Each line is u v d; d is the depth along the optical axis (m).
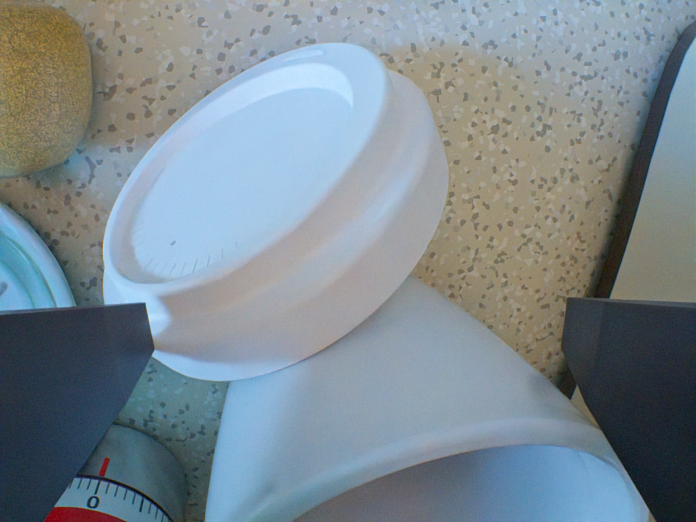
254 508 0.065
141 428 0.186
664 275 0.158
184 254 0.099
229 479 0.080
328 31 0.152
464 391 0.074
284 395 0.088
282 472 0.069
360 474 0.062
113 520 0.137
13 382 0.055
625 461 0.063
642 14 0.167
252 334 0.085
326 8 0.149
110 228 0.116
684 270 0.149
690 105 0.152
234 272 0.084
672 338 0.054
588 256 0.197
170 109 0.151
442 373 0.080
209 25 0.145
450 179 0.175
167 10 0.140
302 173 0.098
